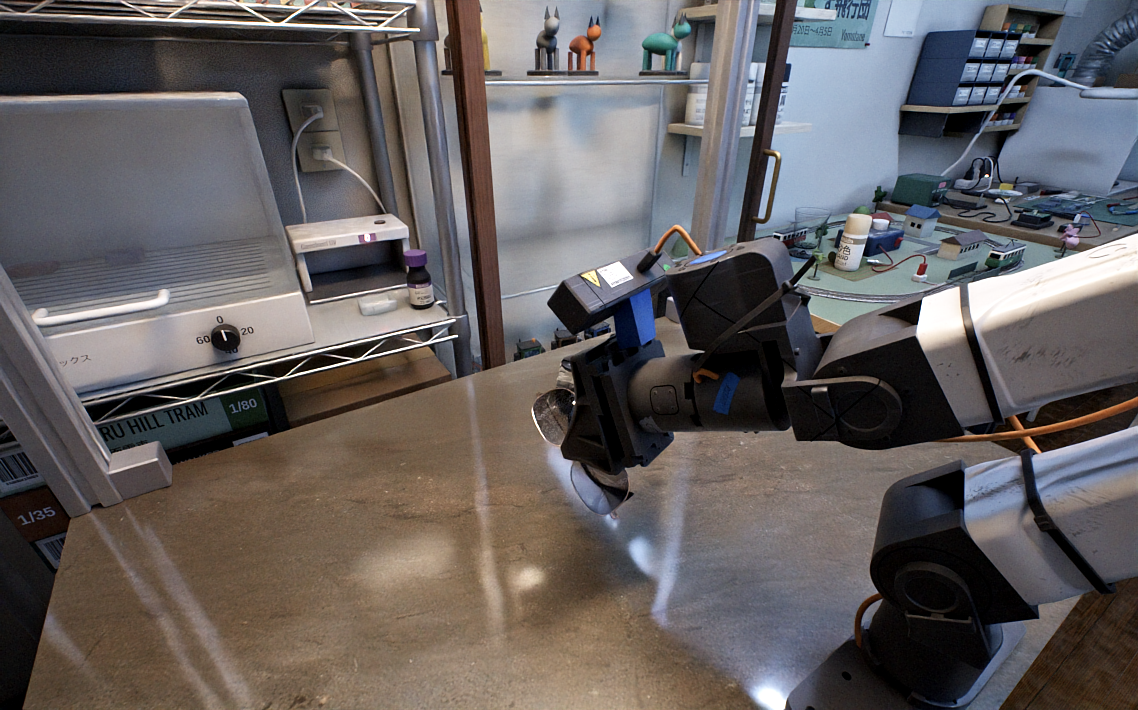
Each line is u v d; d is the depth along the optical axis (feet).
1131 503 0.763
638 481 1.744
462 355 2.490
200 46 2.385
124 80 2.304
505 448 1.895
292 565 1.444
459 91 2.061
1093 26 6.714
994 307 0.761
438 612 1.320
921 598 0.965
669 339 2.671
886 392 0.839
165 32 2.266
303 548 1.496
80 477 1.584
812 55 4.382
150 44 2.298
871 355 0.851
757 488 1.716
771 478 1.758
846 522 1.587
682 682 1.170
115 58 2.260
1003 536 0.857
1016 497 0.867
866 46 4.664
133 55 2.285
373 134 2.805
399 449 1.889
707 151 2.512
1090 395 6.628
